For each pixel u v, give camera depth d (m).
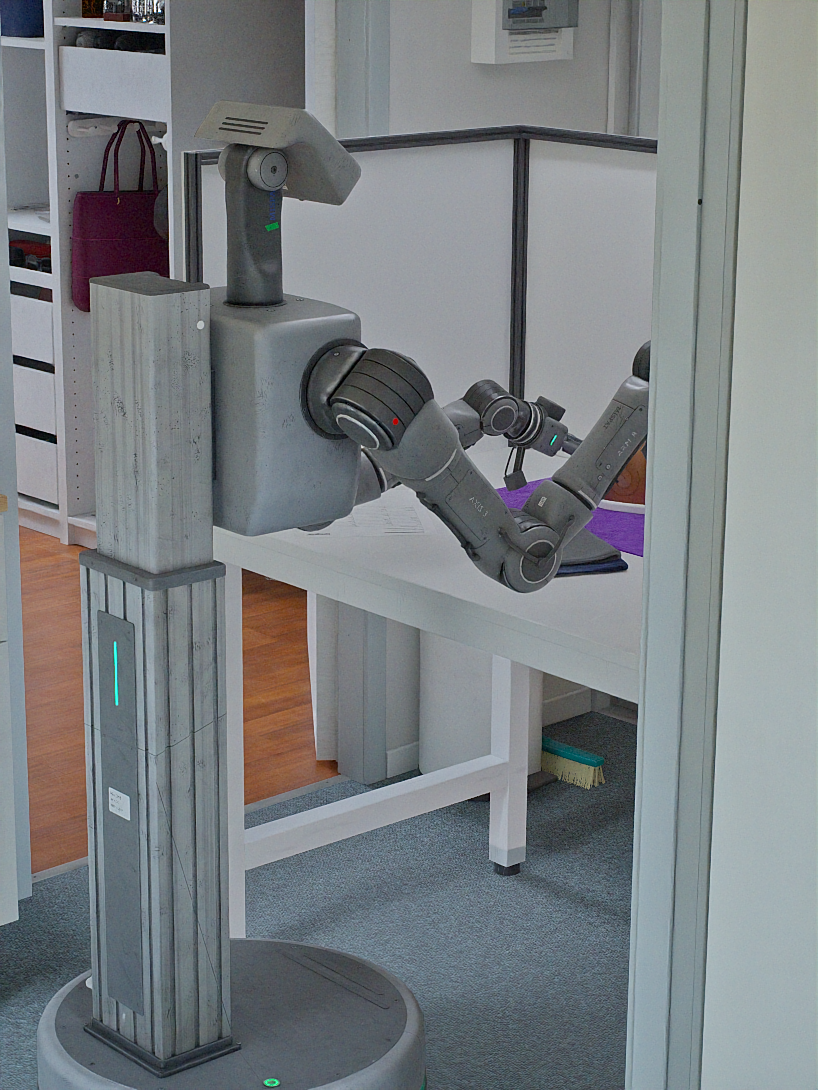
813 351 2.143
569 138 4.003
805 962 2.276
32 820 4.629
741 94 2.195
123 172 6.419
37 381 6.512
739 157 2.211
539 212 4.108
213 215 3.713
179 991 3.097
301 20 6.112
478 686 4.676
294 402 2.936
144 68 5.951
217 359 2.959
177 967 3.086
